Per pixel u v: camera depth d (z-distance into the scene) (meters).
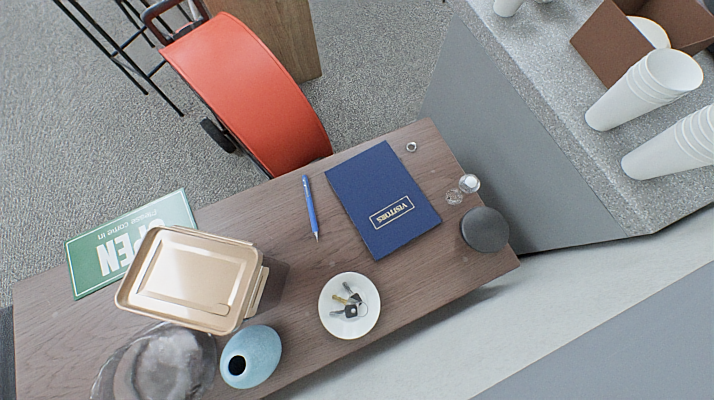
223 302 0.301
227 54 0.718
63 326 0.460
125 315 0.465
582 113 0.464
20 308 0.469
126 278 0.302
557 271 0.483
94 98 1.567
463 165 0.821
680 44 0.464
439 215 0.520
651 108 0.377
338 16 1.766
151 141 1.477
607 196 0.440
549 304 0.360
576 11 0.539
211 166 1.428
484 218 0.454
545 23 0.529
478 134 0.691
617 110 0.403
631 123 0.457
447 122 0.807
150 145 1.469
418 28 1.731
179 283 0.308
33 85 1.597
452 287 0.479
